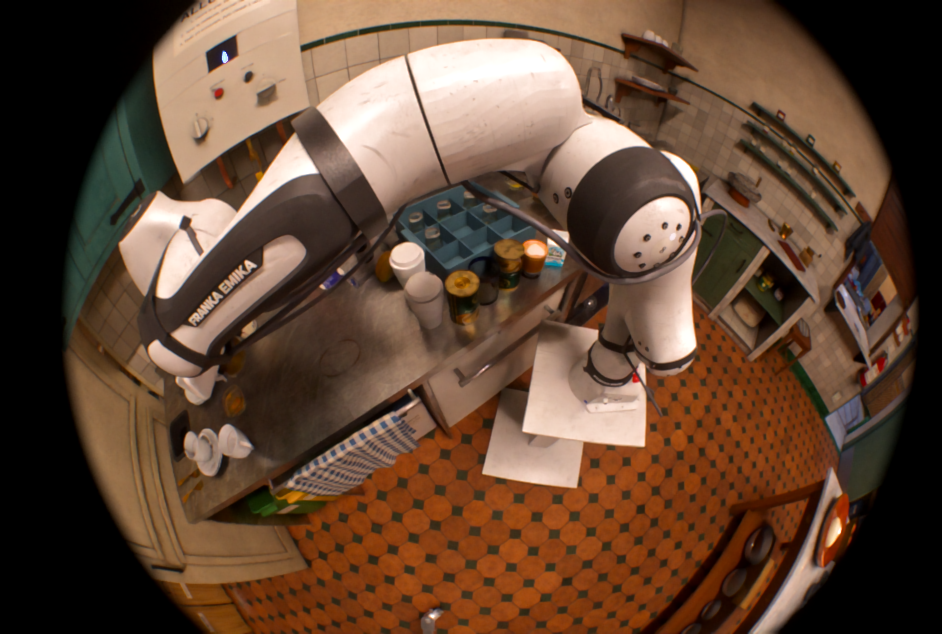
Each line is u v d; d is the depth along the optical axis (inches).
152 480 10.06
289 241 4.81
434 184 6.75
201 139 9.62
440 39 22.89
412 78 5.19
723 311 71.38
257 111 12.19
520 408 58.65
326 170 4.42
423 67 4.40
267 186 4.20
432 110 4.83
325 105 4.53
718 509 40.49
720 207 54.71
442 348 27.30
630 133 6.48
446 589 35.22
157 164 7.29
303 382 24.24
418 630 27.69
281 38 8.56
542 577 37.17
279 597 24.39
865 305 50.14
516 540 42.47
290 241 4.83
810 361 53.35
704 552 34.15
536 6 23.42
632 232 6.13
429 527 43.51
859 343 25.25
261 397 22.63
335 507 43.42
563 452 52.97
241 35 5.55
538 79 4.81
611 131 6.40
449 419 47.95
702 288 72.49
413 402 24.92
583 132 6.75
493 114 5.16
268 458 19.06
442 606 32.49
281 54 9.81
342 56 18.11
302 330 27.75
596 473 50.38
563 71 4.84
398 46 20.98
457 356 27.85
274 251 4.75
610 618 28.40
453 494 48.00
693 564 32.90
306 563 33.12
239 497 16.42
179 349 4.37
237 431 17.59
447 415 45.56
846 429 37.32
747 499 39.64
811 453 40.04
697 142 63.68
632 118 59.89
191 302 4.08
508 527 44.17
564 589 34.99
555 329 32.47
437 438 54.74
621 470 50.35
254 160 16.98
